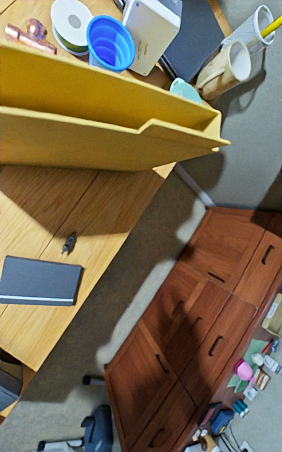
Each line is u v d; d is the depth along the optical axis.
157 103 0.140
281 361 0.839
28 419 1.118
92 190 0.321
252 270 0.864
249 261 0.910
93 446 1.022
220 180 1.052
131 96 0.130
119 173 0.338
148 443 0.741
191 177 1.242
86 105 0.145
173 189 1.303
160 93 0.125
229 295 0.886
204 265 1.133
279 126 0.544
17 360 0.313
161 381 0.890
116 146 0.156
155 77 0.333
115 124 0.187
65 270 0.311
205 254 1.179
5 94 0.124
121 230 0.362
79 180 0.307
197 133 0.118
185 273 1.222
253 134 0.634
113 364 1.218
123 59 0.253
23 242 0.285
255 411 0.799
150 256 1.322
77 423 1.323
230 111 0.609
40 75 0.104
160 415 0.782
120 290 1.260
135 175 0.354
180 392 0.781
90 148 0.163
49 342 0.336
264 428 0.739
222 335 0.797
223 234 1.153
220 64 0.307
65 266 0.310
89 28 0.203
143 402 0.890
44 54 0.088
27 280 0.285
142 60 0.281
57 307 0.331
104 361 1.321
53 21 0.224
